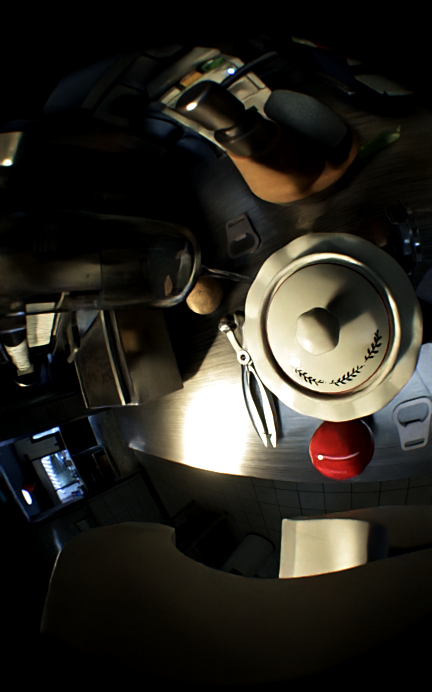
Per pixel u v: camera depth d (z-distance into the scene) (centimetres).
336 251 9.7
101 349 31.6
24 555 88.8
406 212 7.5
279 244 20.6
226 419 30.8
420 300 10.7
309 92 8.8
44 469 496.8
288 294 11.2
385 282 8.1
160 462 244.3
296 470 25.0
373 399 10.1
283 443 25.5
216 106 5.1
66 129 10.5
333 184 11.6
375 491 92.0
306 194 12.6
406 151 7.2
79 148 17.8
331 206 15.8
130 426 54.7
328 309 9.6
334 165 10.0
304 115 6.0
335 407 11.7
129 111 13.3
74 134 12.7
